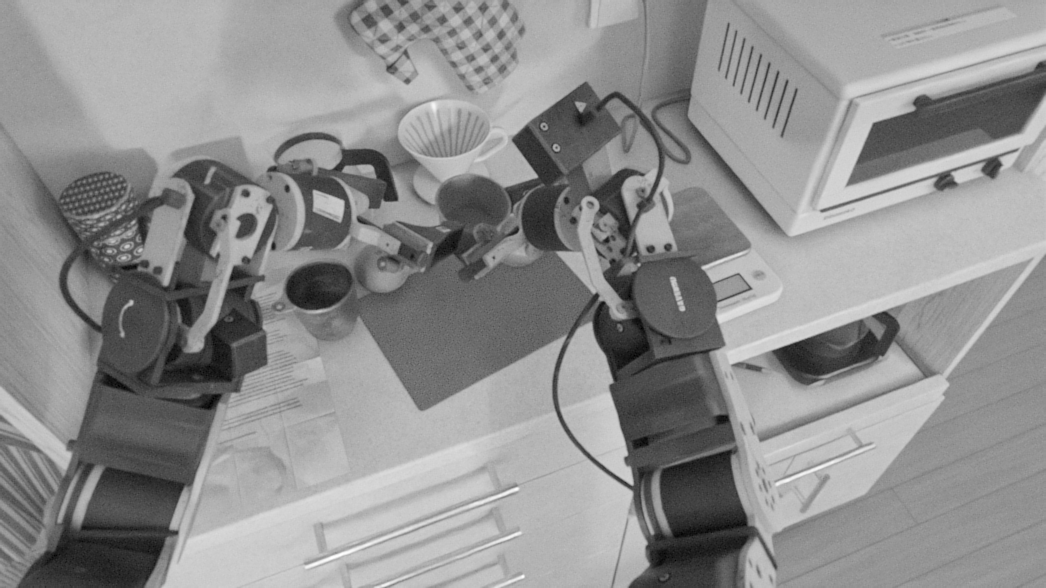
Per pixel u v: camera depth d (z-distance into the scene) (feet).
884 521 5.238
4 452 3.773
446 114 3.100
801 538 5.174
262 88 2.793
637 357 1.785
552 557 3.681
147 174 2.885
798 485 4.337
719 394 1.597
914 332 4.101
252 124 2.889
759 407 3.956
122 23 2.443
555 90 3.310
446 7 2.651
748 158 3.007
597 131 1.763
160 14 2.465
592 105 1.771
